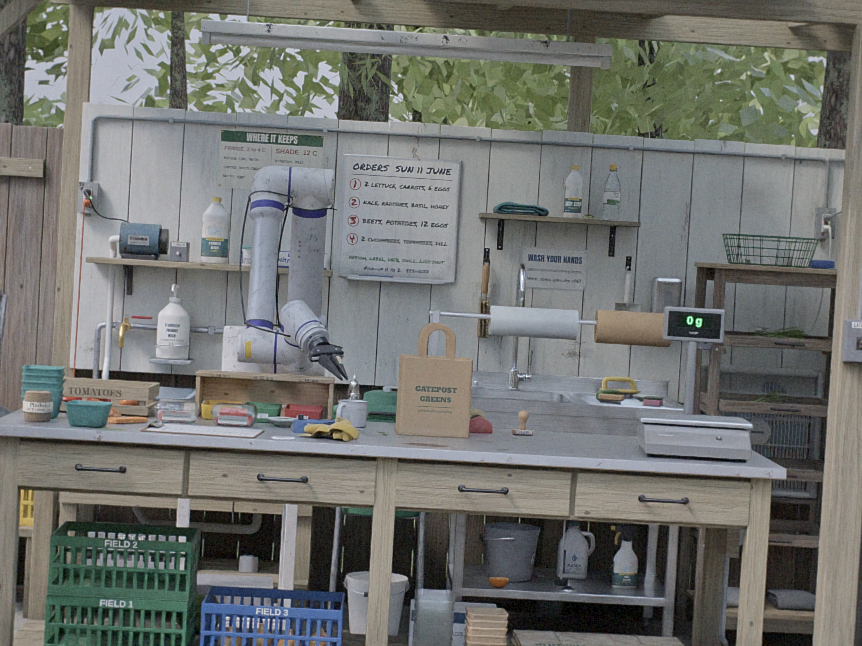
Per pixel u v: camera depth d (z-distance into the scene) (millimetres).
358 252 7913
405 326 7939
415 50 5887
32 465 5551
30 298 7988
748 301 7965
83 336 7912
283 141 7897
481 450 5596
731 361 7978
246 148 7895
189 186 7898
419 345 6026
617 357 7963
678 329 5978
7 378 7998
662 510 5595
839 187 7956
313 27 5863
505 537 7538
